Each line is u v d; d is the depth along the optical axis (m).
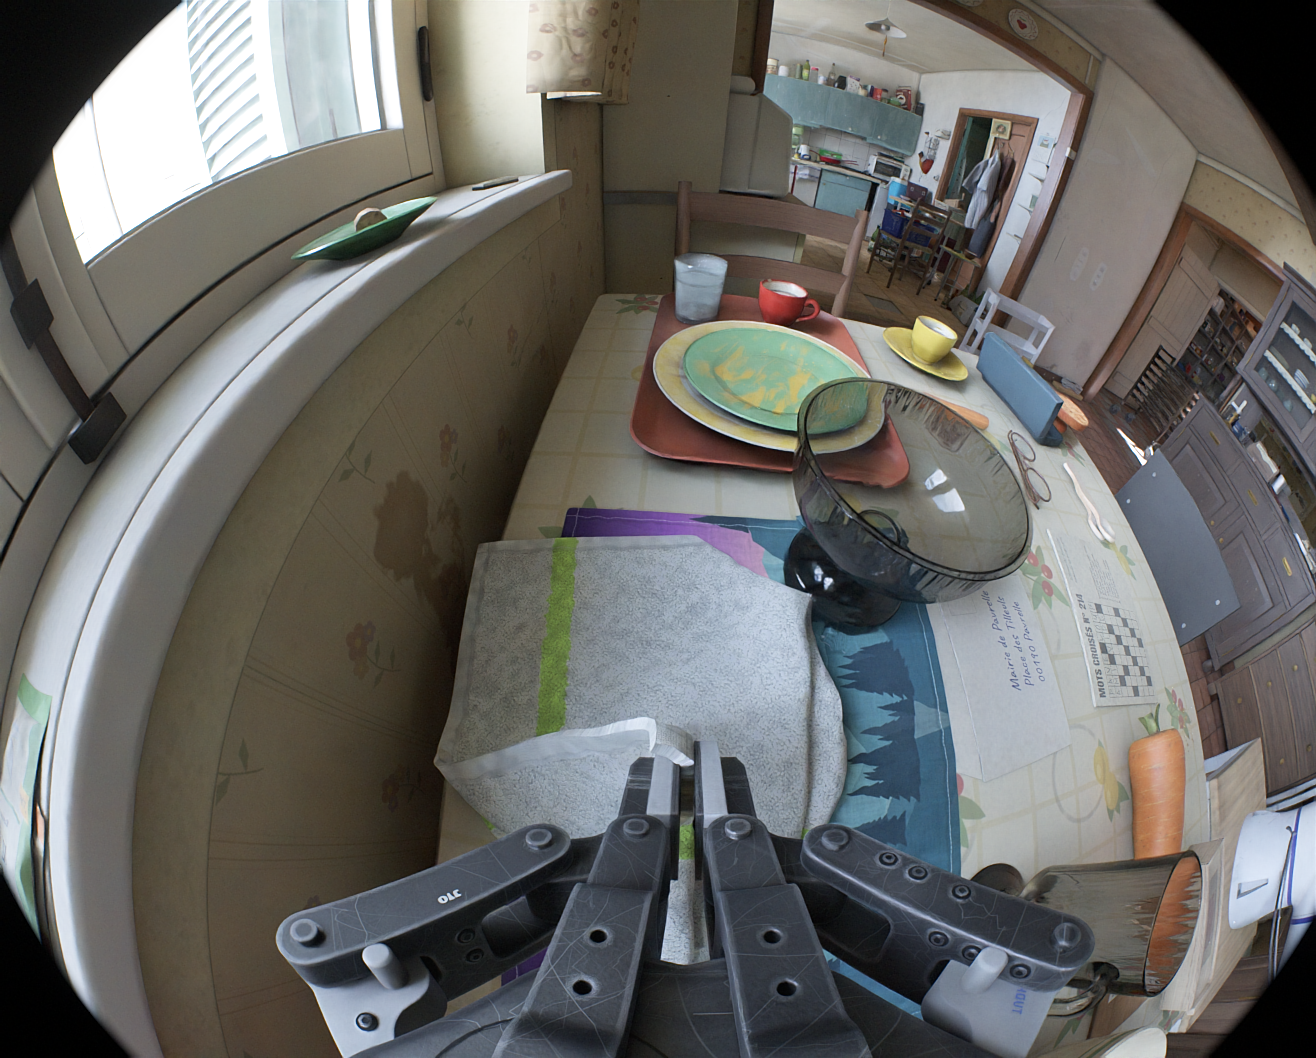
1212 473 0.912
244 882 0.078
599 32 0.179
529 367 0.466
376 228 0.152
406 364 0.226
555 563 0.279
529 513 0.308
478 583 0.269
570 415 0.373
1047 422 0.378
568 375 0.411
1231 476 0.771
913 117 2.414
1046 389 0.362
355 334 0.141
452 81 0.226
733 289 0.853
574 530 0.300
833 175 3.206
